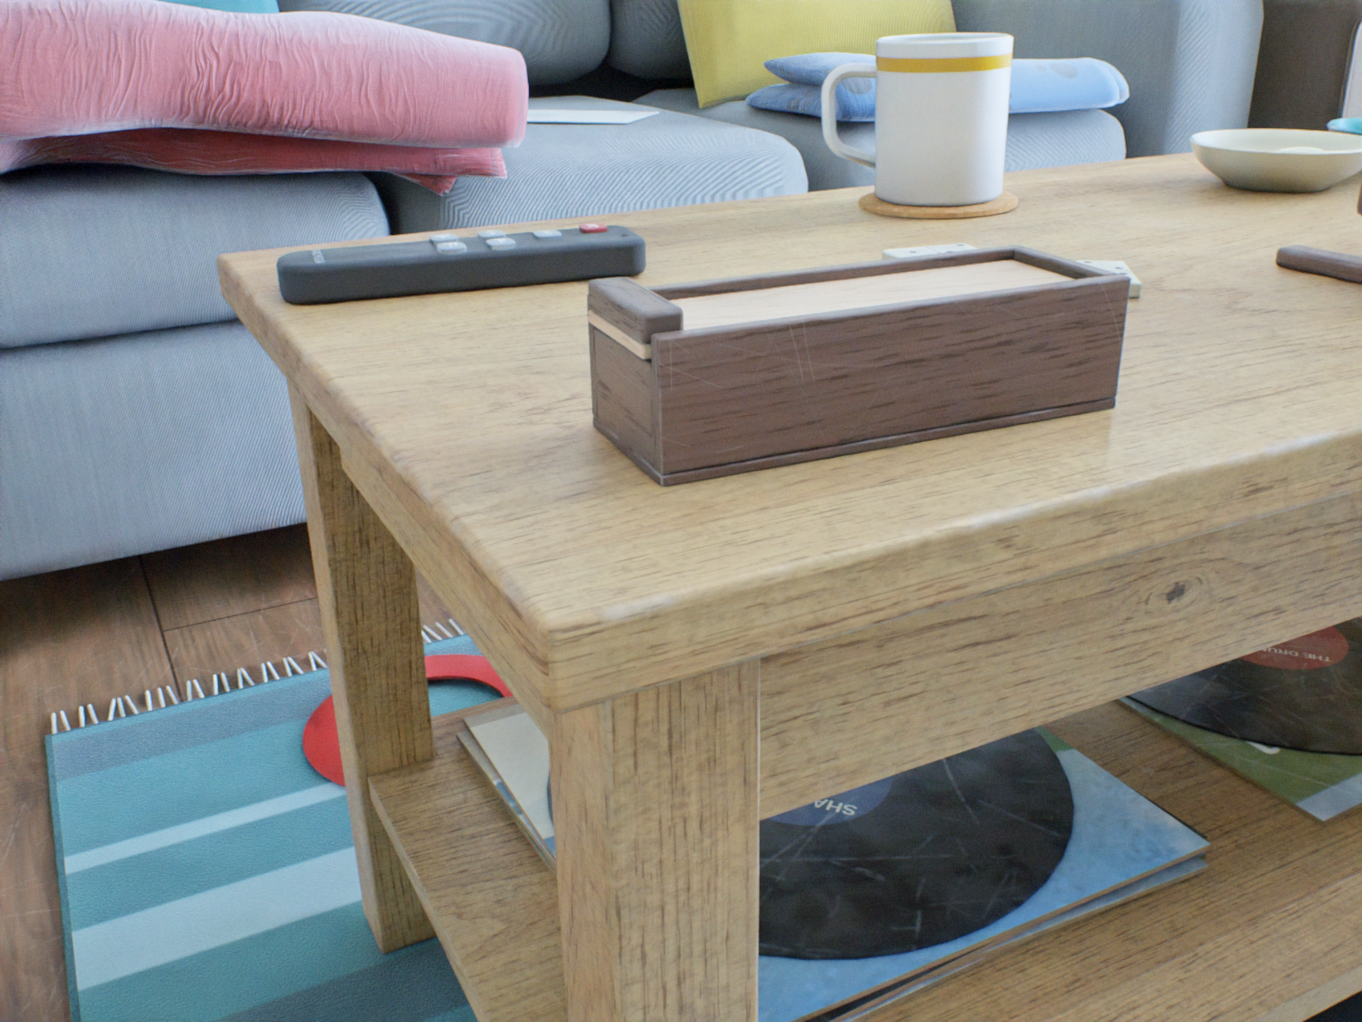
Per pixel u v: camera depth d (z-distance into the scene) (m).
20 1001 0.811
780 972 0.601
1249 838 0.713
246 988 0.810
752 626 0.329
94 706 1.138
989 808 0.712
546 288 0.620
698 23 1.638
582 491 0.379
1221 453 0.399
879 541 0.343
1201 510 0.397
